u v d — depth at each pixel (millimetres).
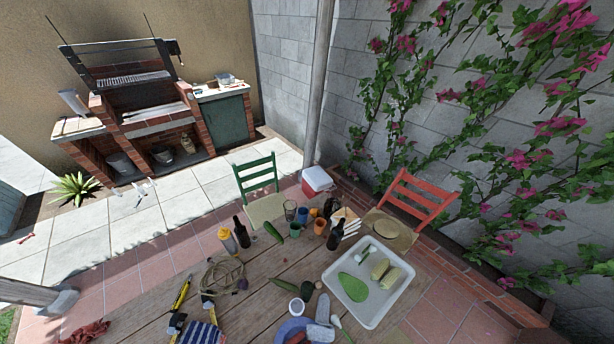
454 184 1491
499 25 981
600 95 848
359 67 1683
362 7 1450
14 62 1790
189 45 2445
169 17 2187
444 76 1247
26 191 2476
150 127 2214
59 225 2080
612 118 849
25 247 1895
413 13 1229
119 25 2013
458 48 1137
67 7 1769
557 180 1059
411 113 1510
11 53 1752
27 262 1784
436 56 1192
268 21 2354
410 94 1389
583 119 847
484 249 1418
